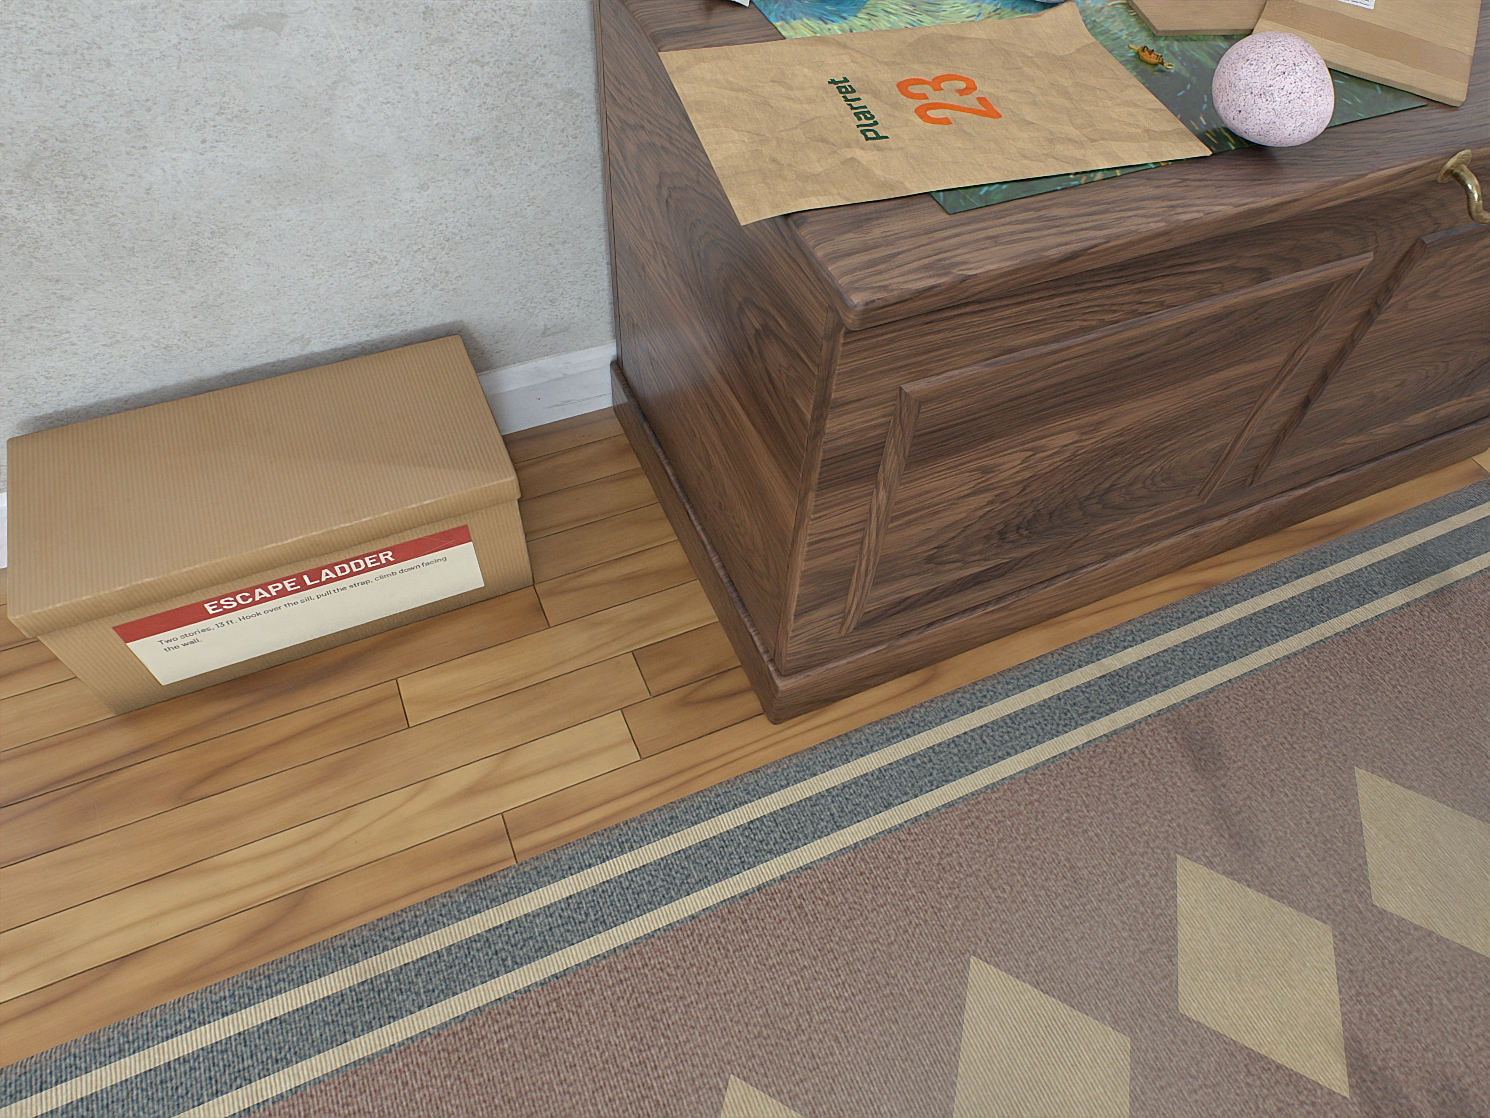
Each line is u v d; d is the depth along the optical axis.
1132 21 0.710
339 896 0.809
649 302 0.899
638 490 1.093
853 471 0.661
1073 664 0.984
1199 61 0.679
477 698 0.926
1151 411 0.774
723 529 0.900
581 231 0.981
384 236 0.897
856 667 0.898
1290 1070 0.768
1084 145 0.600
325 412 0.902
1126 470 0.837
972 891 0.839
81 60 0.697
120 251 0.809
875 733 0.925
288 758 0.879
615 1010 0.766
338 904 0.805
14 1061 0.724
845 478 0.663
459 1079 0.731
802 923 0.815
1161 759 0.926
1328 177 0.600
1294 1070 0.769
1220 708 0.963
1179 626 1.020
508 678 0.941
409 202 0.882
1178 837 0.880
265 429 0.885
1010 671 0.975
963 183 0.567
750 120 0.597
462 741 0.899
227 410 0.896
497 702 0.925
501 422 1.116
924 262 0.523
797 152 0.579
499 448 0.887
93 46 0.694
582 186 0.943
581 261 1.009
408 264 0.929
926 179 0.567
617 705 0.930
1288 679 0.988
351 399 0.913
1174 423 0.807
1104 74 0.657
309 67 0.763
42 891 0.798
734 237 0.656
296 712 0.906
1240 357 0.768
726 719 0.928
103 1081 0.717
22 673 0.914
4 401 0.865
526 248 0.969
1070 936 0.821
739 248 0.653
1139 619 1.024
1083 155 0.593
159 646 0.848
